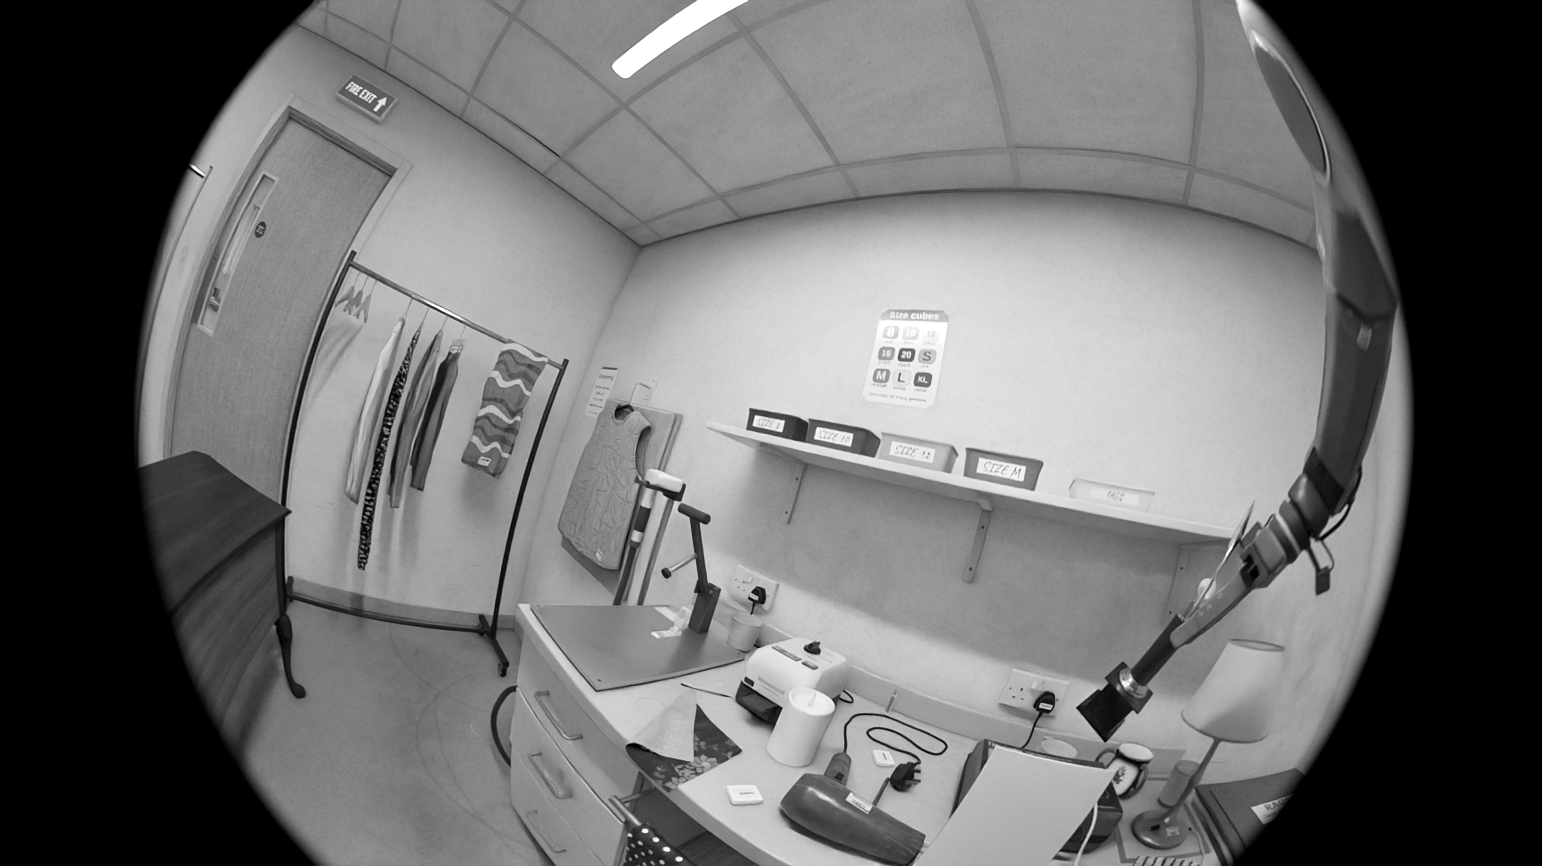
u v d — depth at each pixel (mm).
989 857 188
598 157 1413
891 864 256
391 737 559
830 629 924
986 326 947
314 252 764
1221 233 537
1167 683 415
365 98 621
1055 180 865
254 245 432
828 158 1183
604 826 416
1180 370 607
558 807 487
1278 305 393
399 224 1070
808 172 1271
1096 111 567
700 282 1702
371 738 481
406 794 389
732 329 1476
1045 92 609
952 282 1040
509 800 654
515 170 1462
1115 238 771
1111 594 588
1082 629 600
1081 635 596
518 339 1714
